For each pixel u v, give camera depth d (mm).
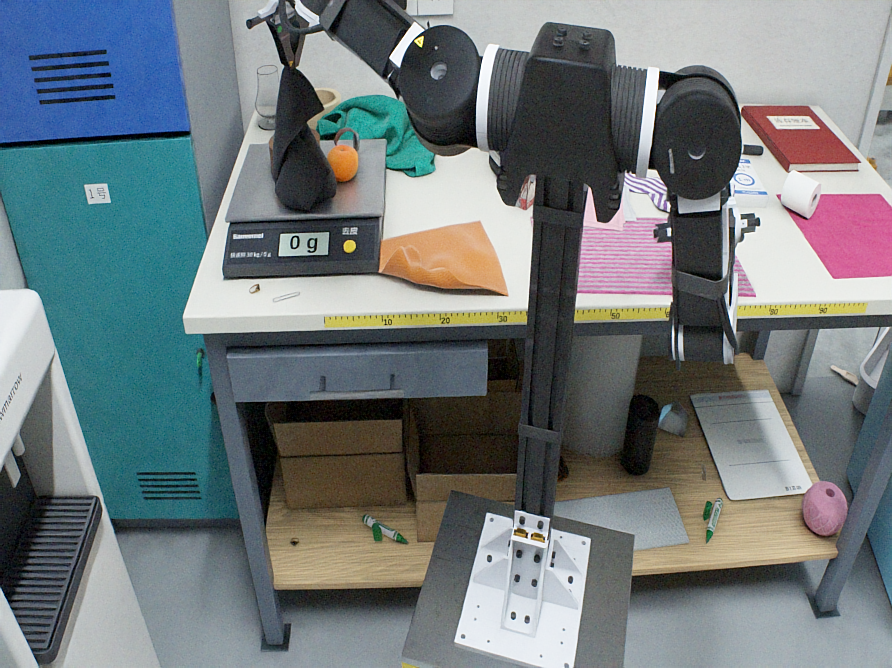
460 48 854
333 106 1700
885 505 1843
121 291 1561
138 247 1510
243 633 1763
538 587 1227
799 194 1437
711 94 773
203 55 1481
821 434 2217
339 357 1305
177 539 1952
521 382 2122
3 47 1289
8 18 1264
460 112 847
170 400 1712
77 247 1503
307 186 1328
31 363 948
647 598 1833
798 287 1298
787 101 1858
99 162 1413
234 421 1392
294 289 1290
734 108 807
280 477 1876
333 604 1825
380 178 1433
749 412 2019
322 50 1756
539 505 1144
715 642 1742
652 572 1692
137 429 1752
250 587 1854
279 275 1319
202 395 1708
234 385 1327
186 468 1820
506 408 1793
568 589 1224
